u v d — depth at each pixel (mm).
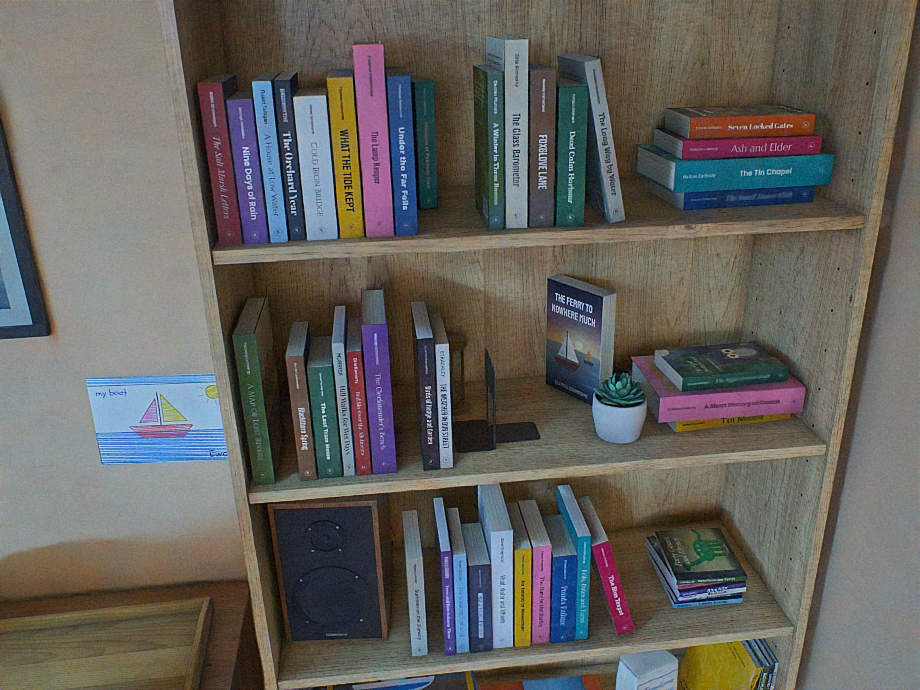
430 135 1139
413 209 1037
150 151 1287
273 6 1194
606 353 1322
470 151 1309
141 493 1522
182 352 1423
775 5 1274
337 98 977
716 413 1261
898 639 1155
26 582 1569
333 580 1306
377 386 1128
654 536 1522
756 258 1416
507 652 1331
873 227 1089
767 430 1271
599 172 1063
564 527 1346
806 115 1112
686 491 1618
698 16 1267
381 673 1301
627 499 1609
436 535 1341
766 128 1116
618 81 1292
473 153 1311
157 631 1463
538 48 1259
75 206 1306
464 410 1350
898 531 1141
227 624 1489
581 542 1275
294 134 989
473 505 1573
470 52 1250
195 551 1584
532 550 1273
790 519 1356
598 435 1263
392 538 1581
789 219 1078
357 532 1272
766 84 1321
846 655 1296
